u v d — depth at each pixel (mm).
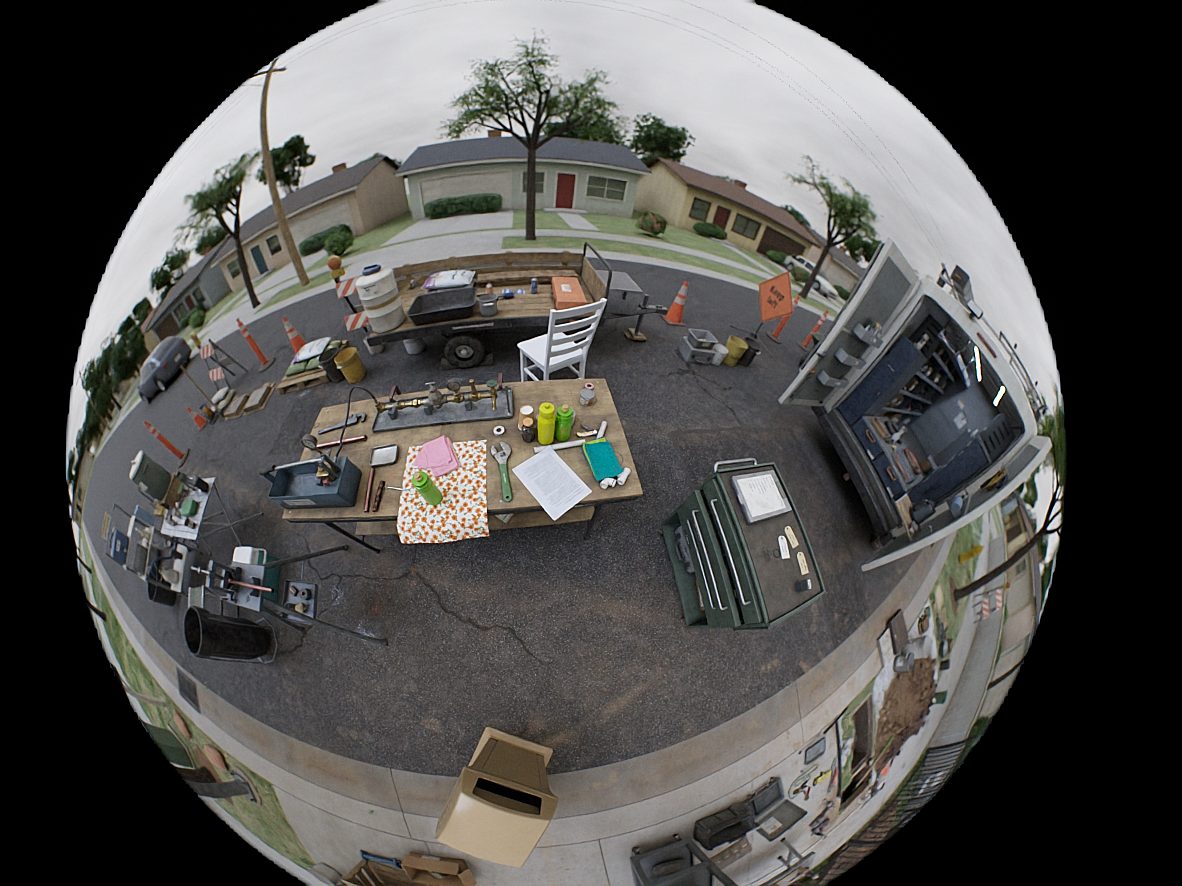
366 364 2788
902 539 1175
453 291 2381
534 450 1243
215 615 677
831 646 1398
